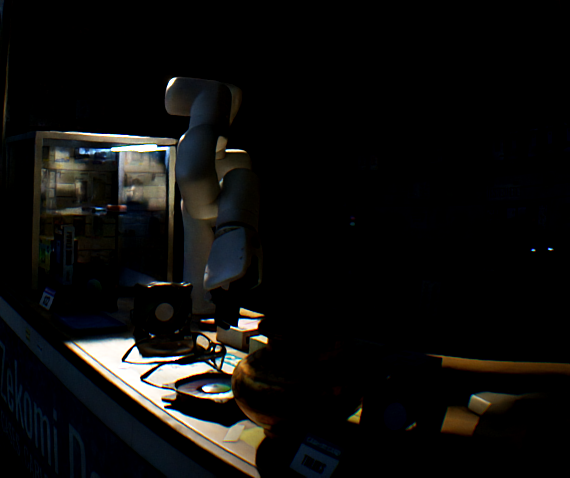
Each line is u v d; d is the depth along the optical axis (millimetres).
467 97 3180
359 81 4137
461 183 3316
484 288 2461
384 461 472
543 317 2127
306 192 4371
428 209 3540
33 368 1319
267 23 4156
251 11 4171
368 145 4156
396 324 2973
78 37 3859
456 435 479
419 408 473
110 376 888
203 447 598
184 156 1081
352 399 556
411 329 2855
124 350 1051
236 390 623
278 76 4461
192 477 633
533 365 620
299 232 4278
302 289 3809
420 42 3537
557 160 2645
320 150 4500
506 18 2951
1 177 1892
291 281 3931
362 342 906
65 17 3848
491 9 3030
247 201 1027
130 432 817
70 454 1033
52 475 1129
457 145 3166
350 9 4538
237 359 984
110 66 3890
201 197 1064
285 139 4373
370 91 4211
